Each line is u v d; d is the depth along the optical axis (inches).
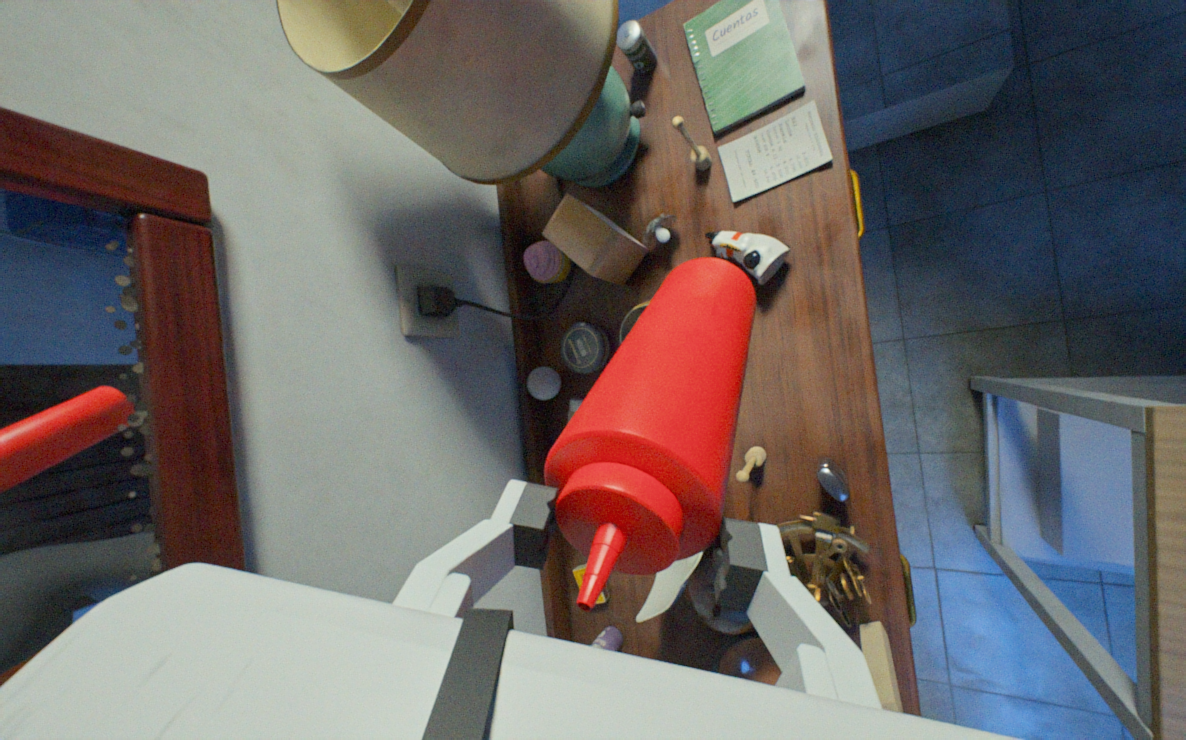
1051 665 39.42
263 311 14.83
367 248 18.53
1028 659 40.16
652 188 22.93
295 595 3.32
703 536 4.84
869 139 43.23
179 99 13.48
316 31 14.59
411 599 3.63
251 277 14.64
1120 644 37.28
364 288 18.20
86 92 11.73
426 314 20.12
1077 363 37.92
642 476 4.49
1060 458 31.53
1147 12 35.25
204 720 2.61
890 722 2.87
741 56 20.24
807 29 19.22
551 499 4.77
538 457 25.47
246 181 14.83
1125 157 36.12
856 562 19.05
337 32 15.42
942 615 43.12
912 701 18.25
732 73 20.46
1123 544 30.14
